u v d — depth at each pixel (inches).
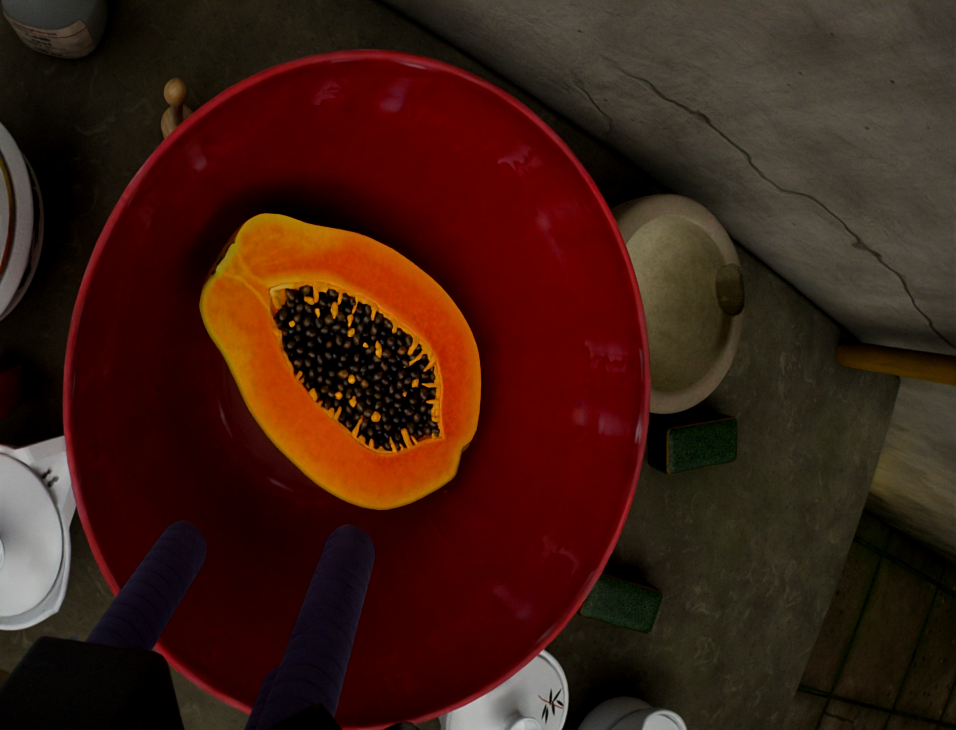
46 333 16.12
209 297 14.51
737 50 13.41
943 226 14.86
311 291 15.63
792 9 11.31
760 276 23.15
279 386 15.47
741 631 24.37
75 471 11.32
